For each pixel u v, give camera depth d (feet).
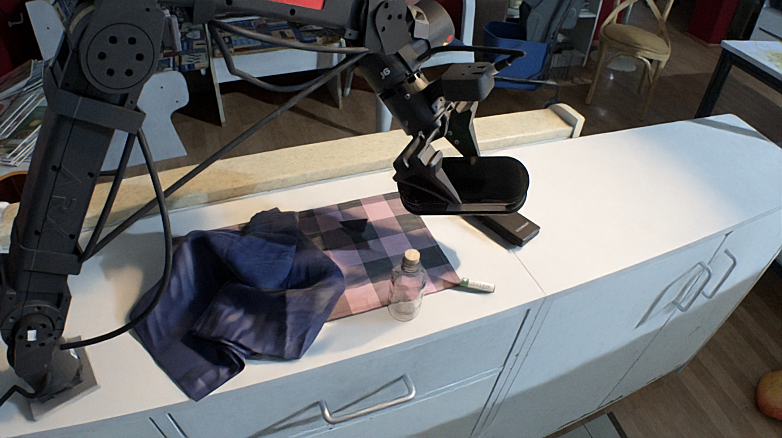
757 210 2.385
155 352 1.559
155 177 1.153
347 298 1.805
